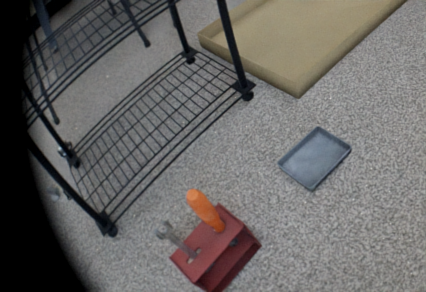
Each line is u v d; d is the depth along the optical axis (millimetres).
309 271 454
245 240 449
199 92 734
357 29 857
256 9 1015
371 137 665
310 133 645
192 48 809
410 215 541
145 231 451
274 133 659
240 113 693
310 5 1032
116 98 696
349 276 454
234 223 416
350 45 855
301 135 660
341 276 453
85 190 475
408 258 481
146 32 932
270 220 516
